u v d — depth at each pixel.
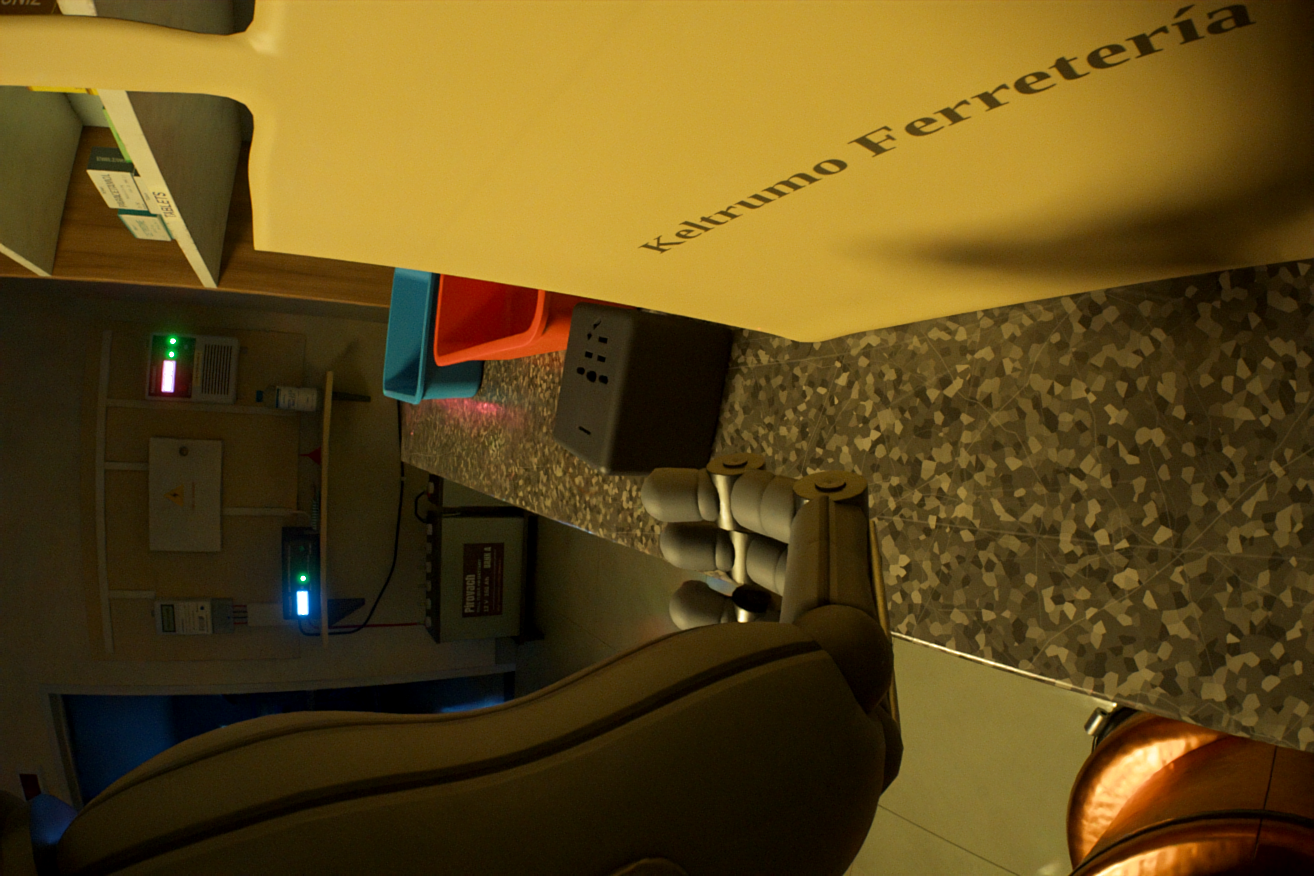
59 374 1.714
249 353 2.105
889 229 0.111
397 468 2.466
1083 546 0.132
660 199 0.105
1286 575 0.088
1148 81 0.052
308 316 2.233
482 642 2.699
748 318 0.185
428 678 2.559
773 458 0.232
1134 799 0.465
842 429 0.203
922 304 0.159
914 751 1.041
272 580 2.189
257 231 0.111
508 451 0.476
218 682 2.079
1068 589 0.135
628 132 0.082
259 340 2.123
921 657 1.054
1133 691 0.116
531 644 2.620
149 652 1.917
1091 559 0.130
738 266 0.139
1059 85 0.058
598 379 0.245
